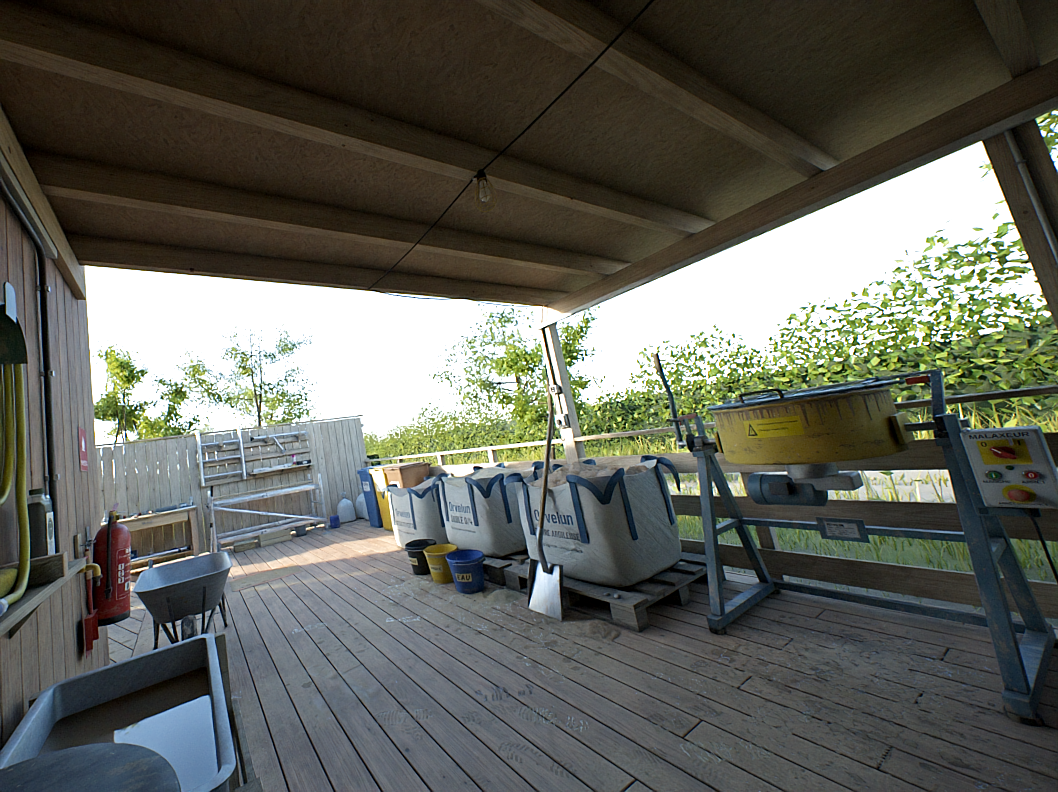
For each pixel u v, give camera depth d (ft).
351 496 24.456
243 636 9.544
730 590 7.989
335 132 4.818
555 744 4.884
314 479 23.638
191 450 21.025
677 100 4.961
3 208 4.237
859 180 6.501
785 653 5.854
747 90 5.531
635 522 7.973
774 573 7.835
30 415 4.461
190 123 4.982
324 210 6.855
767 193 8.243
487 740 5.121
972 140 5.486
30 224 4.848
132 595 14.789
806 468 6.120
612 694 5.592
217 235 7.371
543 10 3.720
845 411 5.440
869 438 5.352
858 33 4.872
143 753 1.399
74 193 5.276
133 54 3.904
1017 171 5.283
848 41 4.964
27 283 4.748
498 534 10.803
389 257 8.980
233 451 21.938
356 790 4.682
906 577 6.384
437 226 7.960
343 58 4.409
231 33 4.022
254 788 2.175
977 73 5.732
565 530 8.551
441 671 6.801
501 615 8.497
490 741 5.097
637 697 5.456
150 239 7.244
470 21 4.186
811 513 7.299
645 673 5.919
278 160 5.755
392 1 3.913
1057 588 5.271
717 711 4.993
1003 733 4.112
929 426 5.209
